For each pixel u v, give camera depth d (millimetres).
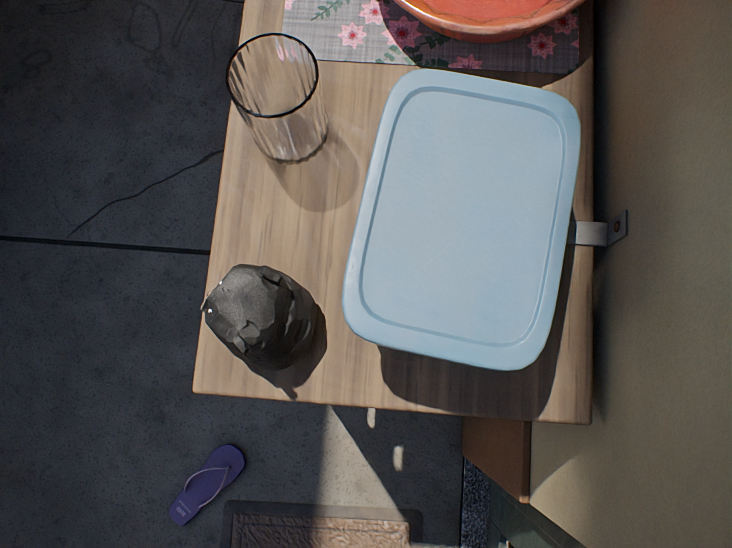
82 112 1409
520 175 398
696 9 368
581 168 505
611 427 458
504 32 468
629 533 411
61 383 1282
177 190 1362
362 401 472
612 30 520
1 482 1244
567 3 468
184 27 1446
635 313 429
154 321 1302
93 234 1347
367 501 1213
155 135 1391
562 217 389
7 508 1233
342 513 1204
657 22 425
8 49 1450
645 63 442
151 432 1255
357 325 380
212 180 1364
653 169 415
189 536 1211
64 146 1393
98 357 1291
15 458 1253
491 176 399
